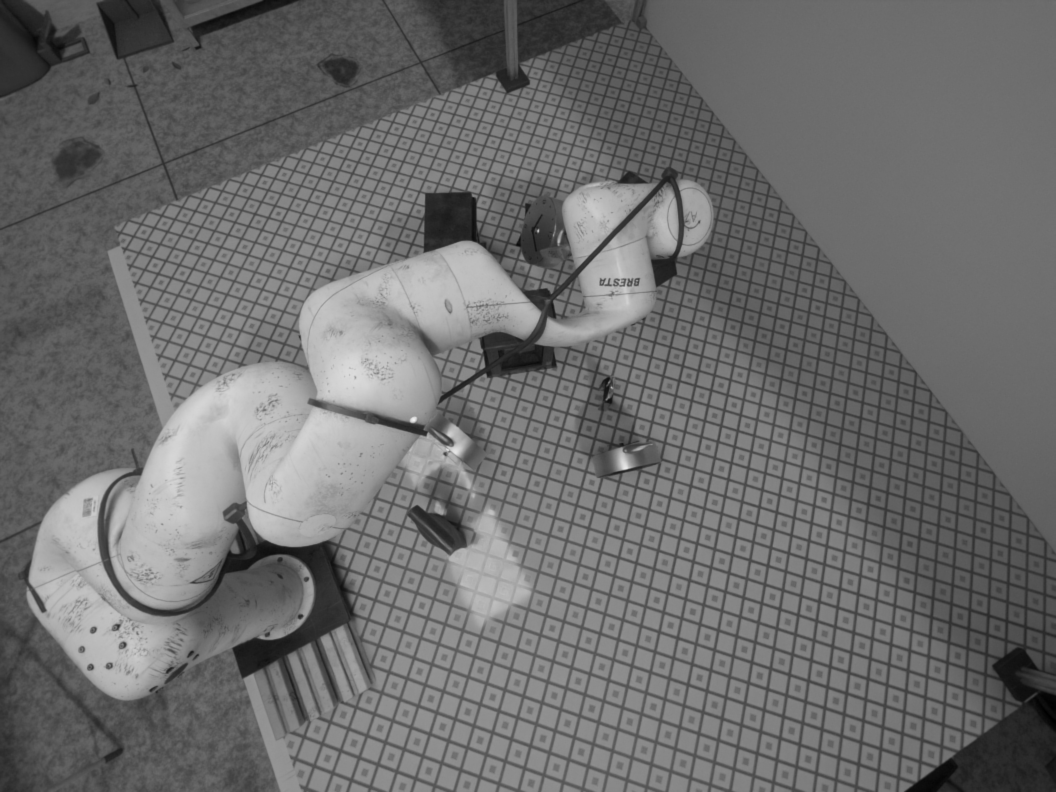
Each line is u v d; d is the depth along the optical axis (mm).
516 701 733
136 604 391
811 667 749
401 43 2112
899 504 820
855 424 858
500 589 778
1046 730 1398
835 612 772
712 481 828
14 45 1911
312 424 302
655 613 769
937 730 726
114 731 1379
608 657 751
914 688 742
